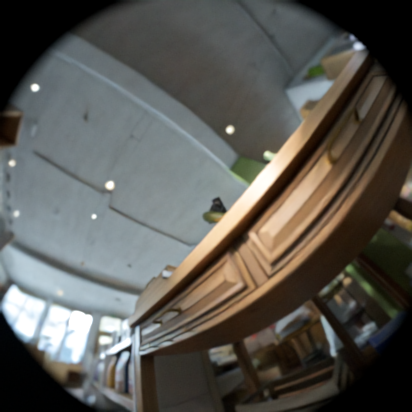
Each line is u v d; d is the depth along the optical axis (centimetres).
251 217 26.8
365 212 17.0
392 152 11.0
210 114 200.6
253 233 25.3
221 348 210.2
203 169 249.4
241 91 188.3
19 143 115.6
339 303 183.3
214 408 32.1
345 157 15.8
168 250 330.4
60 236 228.5
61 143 151.0
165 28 108.3
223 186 278.3
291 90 183.8
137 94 141.6
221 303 23.1
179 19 103.4
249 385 41.8
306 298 41.8
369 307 56.2
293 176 23.7
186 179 251.0
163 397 29.3
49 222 204.6
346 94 16.8
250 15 109.6
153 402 21.0
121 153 195.5
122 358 56.9
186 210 285.1
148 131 190.9
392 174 15.0
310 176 20.4
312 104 166.6
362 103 14.2
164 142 207.1
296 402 16.5
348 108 16.6
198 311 26.2
